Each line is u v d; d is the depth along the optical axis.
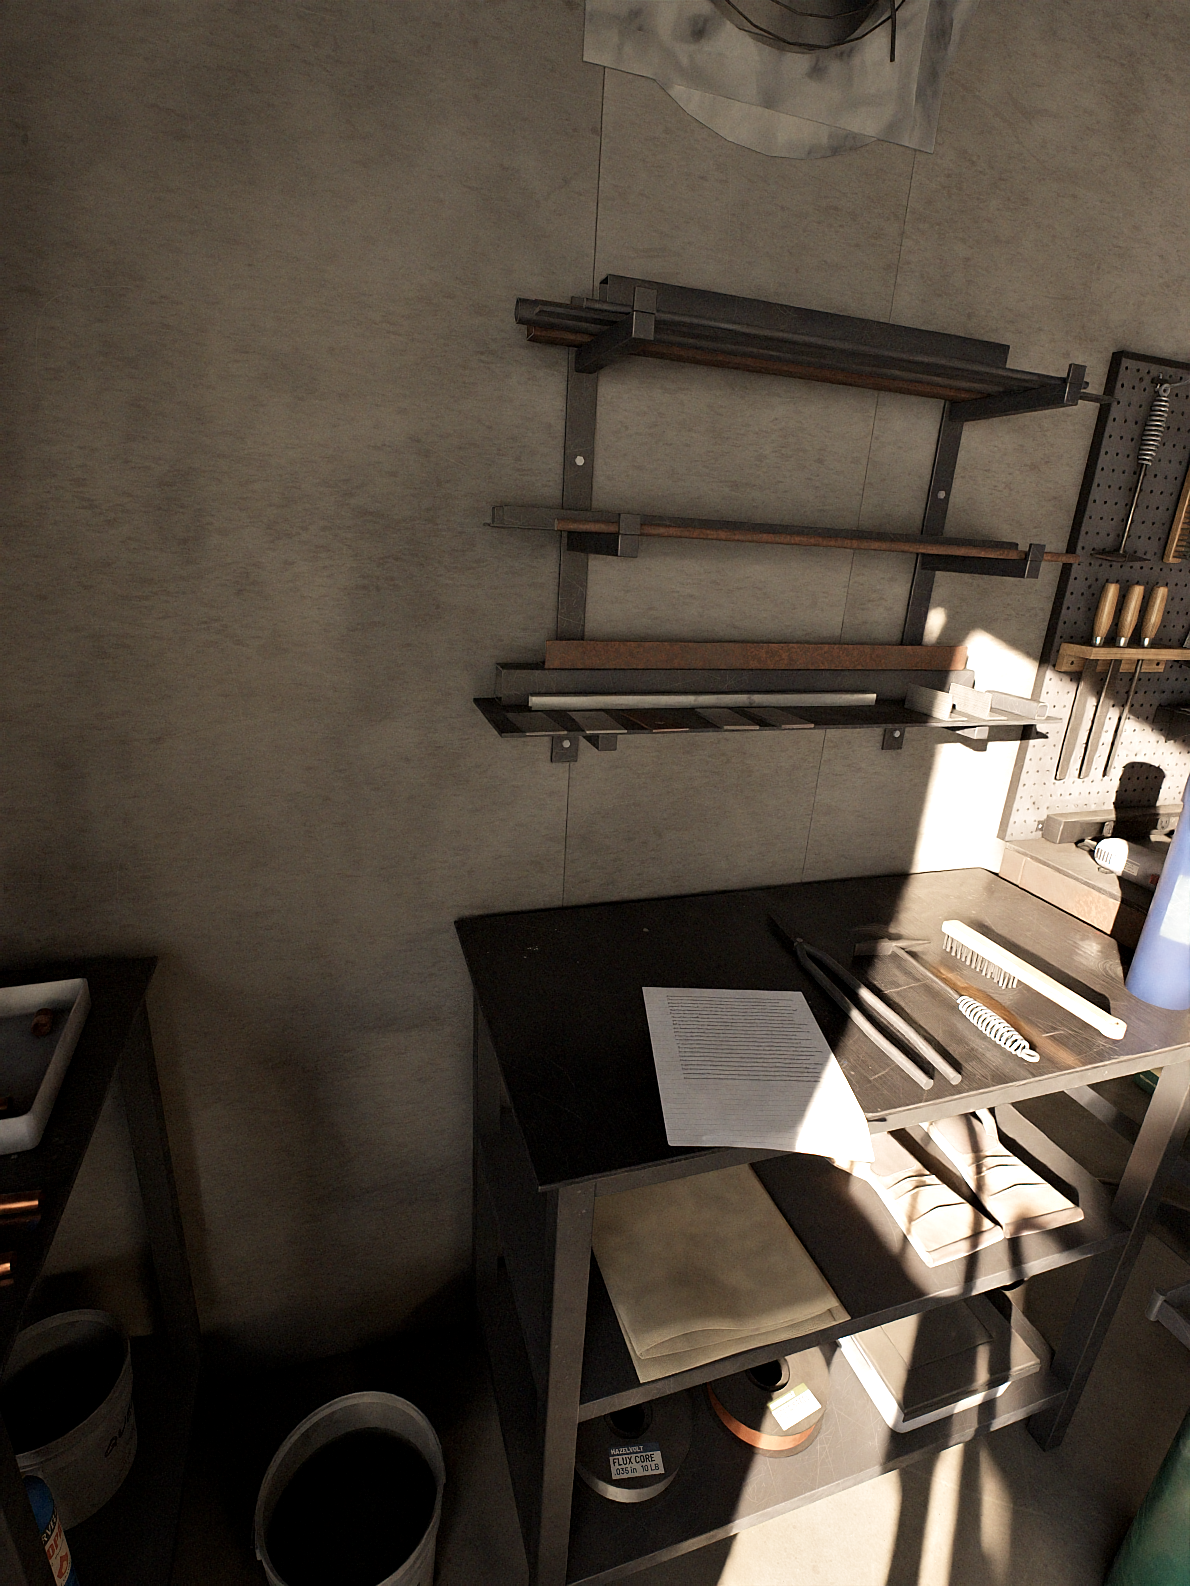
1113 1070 0.981
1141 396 1.236
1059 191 1.099
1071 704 1.409
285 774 1.031
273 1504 1.024
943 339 1.056
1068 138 1.077
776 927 1.178
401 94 0.830
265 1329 1.329
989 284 1.113
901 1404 1.125
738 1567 1.133
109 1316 1.076
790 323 0.984
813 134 0.971
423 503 0.974
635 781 1.201
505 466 0.990
